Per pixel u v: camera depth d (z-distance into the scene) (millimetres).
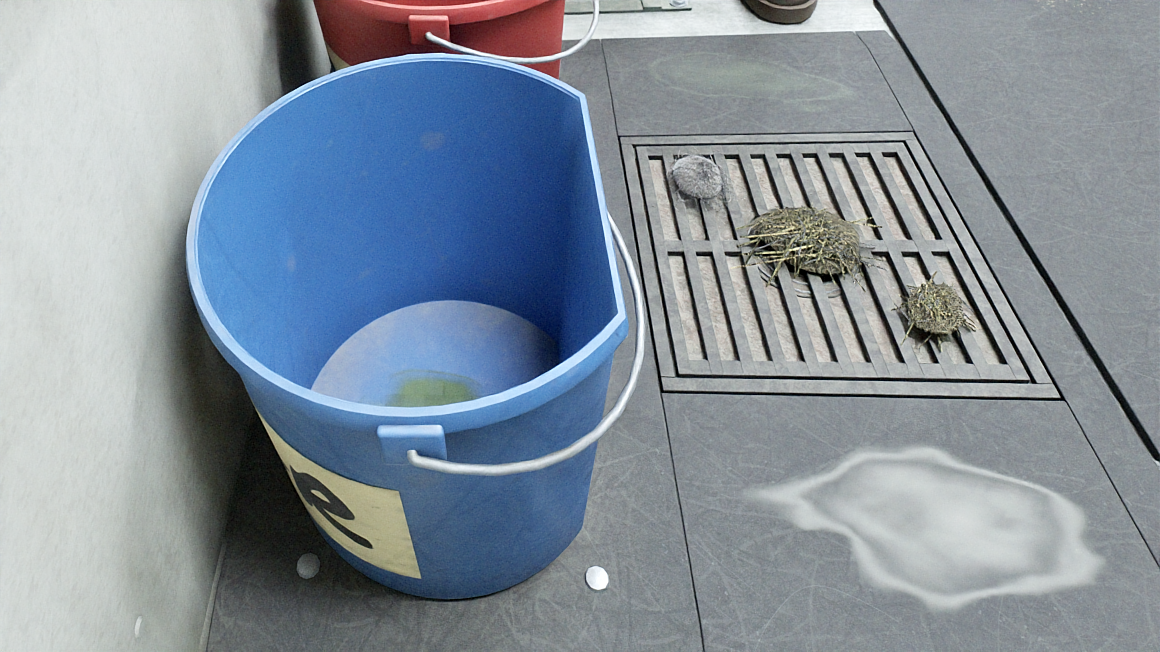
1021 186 869
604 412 725
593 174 574
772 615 598
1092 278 780
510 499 535
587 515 662
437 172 746
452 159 737
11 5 421
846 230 827
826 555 624
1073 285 776
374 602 629
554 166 686
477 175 739
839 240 819
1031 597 591
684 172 909
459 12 741
